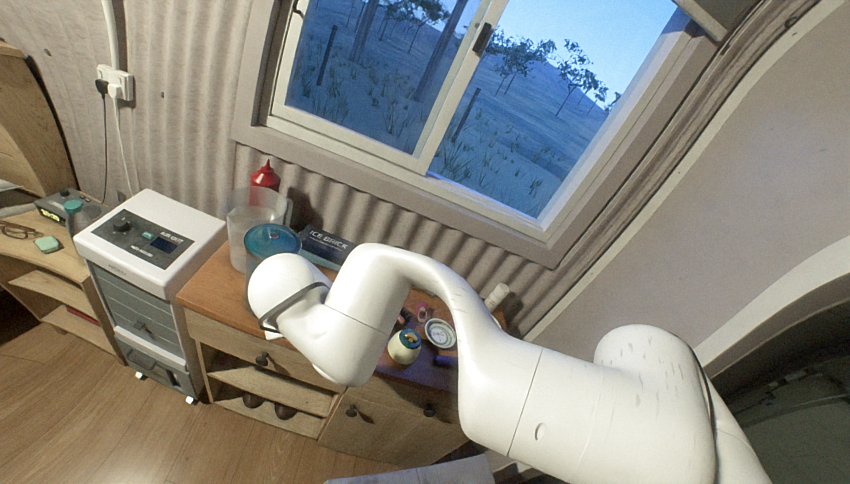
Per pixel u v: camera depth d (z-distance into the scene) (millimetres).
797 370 1166
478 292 1055
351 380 249
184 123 751
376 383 705
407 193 836
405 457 1012
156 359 822
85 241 555
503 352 196
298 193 871
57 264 635
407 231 913
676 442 128
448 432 850
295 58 692
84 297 780
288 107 758
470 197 888
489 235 896
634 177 762
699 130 663
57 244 656
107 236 598
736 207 530
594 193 795
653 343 193
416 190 849
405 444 931
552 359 189
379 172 844
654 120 665
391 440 918
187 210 798
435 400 734
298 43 668
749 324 435
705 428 132
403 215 900
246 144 777
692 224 633
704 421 136
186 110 727
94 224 600
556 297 1031
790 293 389
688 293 590
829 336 1086
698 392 154
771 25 515
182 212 783
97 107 725
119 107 716
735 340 450
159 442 828
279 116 772
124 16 585
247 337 643
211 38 628
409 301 878
